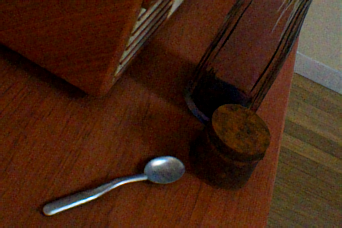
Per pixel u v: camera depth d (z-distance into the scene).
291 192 1.830
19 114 0.534
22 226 0.455
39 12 0.531
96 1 0.504
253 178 0.587
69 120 0.551
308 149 2.011
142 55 0.661
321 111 2.198
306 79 2.314
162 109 0.609
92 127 0.555
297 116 2.121
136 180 0.517
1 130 0.513
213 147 0.541
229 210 0.545
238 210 0.549
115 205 0.502
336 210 1.847
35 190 0.483
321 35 2.214
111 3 0.500
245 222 0.542
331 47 2.233
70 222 0.474
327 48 2.240
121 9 0.499
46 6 0.525
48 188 0.489
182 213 0.522
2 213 0.457
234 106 0.572
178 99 0.630
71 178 0.505
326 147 2.055
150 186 0.531
